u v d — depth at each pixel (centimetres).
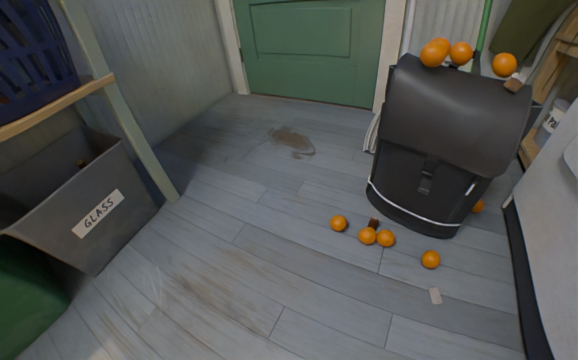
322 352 42.1
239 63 134.8
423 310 46.3
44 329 42.5
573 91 66.7
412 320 45.0
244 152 98.5
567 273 30.2
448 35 80.1
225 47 133.2
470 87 37.7
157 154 103.0
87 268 52.4
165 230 68.9
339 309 48.9
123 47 80.4
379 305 48.6
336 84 119.0
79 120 72.5
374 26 91.9
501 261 51.8
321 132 106.5
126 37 80.0
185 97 119.0
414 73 42.1
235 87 151.7
